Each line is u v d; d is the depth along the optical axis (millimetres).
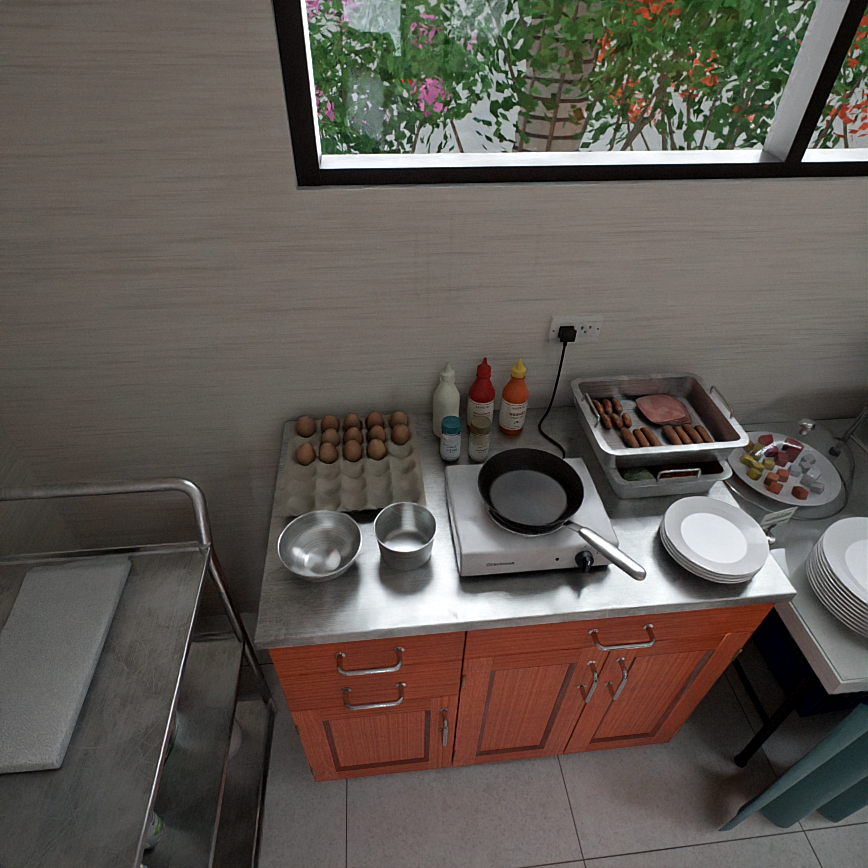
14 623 944
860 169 1153
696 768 1597
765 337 1387
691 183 1113
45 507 1466
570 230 1151
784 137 1125
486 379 1278
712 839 1472
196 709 1183
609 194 1110
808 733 1673
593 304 1272
